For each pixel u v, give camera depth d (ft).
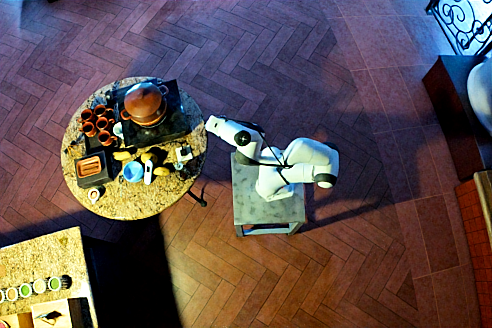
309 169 5.999
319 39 10.218
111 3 11.074
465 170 9.033
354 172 9.919
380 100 9.926
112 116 7.518
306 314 9.869
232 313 10.084
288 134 10.172
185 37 10.677
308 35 10.261
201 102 10.493
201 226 10.298
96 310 7.810
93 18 11.106
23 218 10.916
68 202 10.769
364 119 9.955
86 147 7.548
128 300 10.008
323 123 10.080
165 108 6.595
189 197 10.377
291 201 7.543
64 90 11.023
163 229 10.408
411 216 9.677
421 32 9.852
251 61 10.404
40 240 7.596
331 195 9.959
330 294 9.827
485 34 9.548
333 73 10.119
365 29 10.073
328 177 5.572
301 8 10.334
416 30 9.875
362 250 9.791
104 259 8.945
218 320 10.114
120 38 10.925
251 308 10.037
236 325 10.055
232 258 10.162
